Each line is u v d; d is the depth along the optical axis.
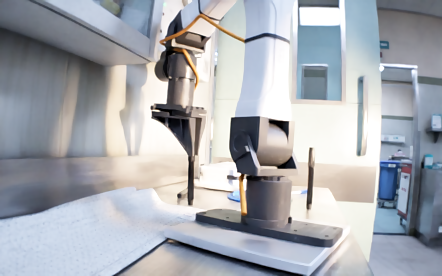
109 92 0.638
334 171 1.192
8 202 0.374
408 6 3.213
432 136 3.269
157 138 0.868
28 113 0.427
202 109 0.651
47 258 0.256
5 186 0.369
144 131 0.795
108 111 0.639
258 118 0.383
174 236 0.372
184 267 0.296
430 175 2.964
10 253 0.236
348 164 1.179
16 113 0.403
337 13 3.608
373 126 1.154
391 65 3.417
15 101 0.399
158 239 0.371
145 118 0.796
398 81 7.002
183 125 0.614
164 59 0.652
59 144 0.502
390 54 3.428
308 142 1.223
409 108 6.921
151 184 0.810
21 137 0.416
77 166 0.528
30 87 0.426
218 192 0.827
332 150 1.197
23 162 0.404
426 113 3.294
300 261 0.284
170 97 0.604
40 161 0.439
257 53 0.404
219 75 1.327
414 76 3.376
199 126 0.634
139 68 0.749
